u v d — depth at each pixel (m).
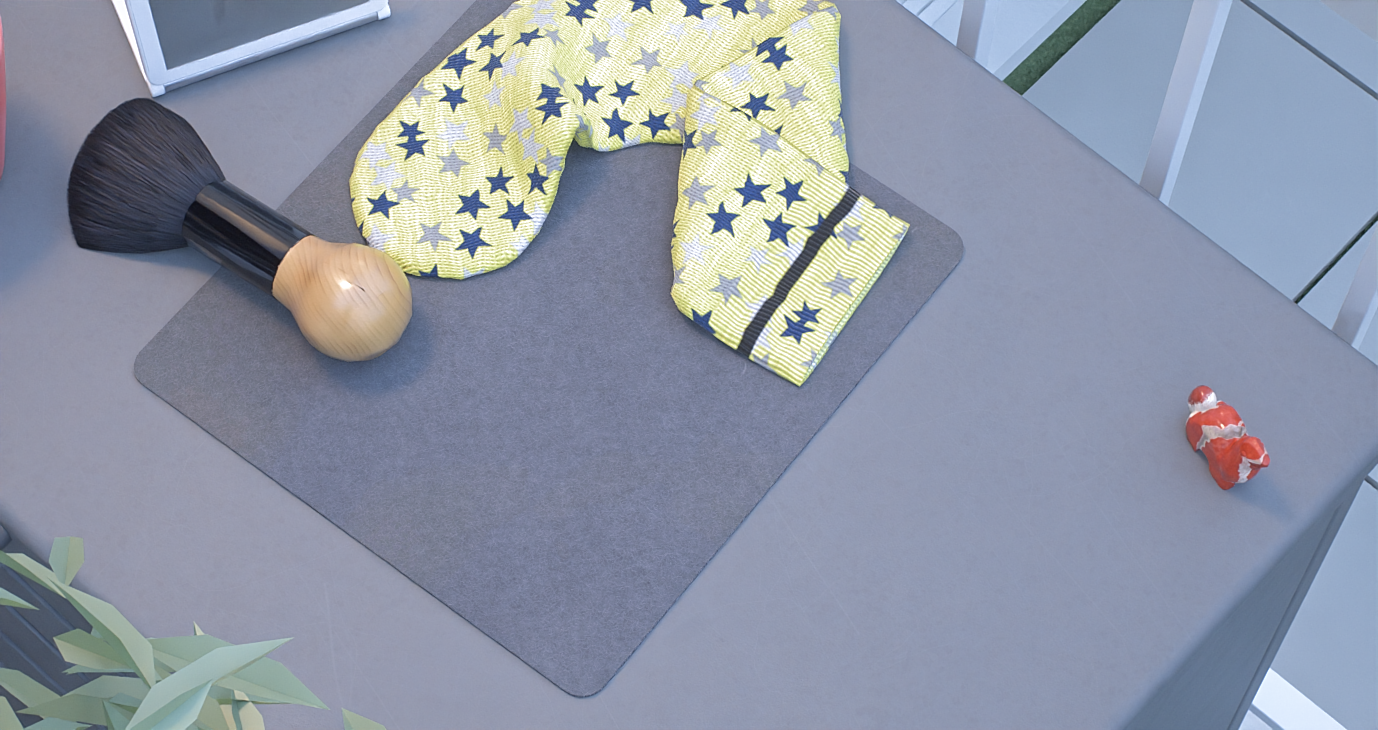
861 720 1.278
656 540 1.310
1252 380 1.349
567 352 1.349
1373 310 1.404
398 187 1.375
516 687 1.282
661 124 1.392
